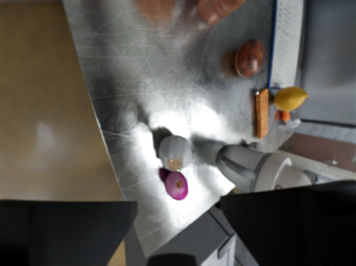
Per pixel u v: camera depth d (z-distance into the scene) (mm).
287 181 140
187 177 216
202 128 213
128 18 126
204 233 463
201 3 155
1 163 612
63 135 754
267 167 155
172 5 147
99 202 61
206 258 388
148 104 155
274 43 284
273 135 392
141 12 131
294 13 317
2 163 614
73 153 801
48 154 729
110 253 65
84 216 52
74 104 756
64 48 678
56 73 681
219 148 249
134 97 145
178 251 419
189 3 158
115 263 1126
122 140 147
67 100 734
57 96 704
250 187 169
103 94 127
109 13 116
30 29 584
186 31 163
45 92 670
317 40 388
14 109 609
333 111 396
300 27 356
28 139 664
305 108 469
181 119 186
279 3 266
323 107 418
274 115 367
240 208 73
